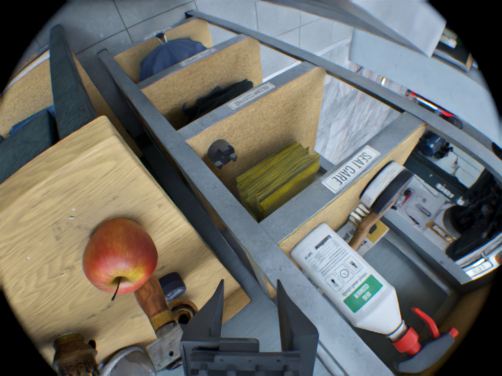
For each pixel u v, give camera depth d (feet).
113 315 1.035
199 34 2.745
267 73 4.349
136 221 0.729
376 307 0.912
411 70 4.395
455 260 9.555
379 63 4.914
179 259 1.065
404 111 1.404
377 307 0.911
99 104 2.241
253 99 1.525
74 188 0.521
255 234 0.994
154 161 3.261
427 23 0.806
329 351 0.724
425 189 17.103
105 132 0.518
